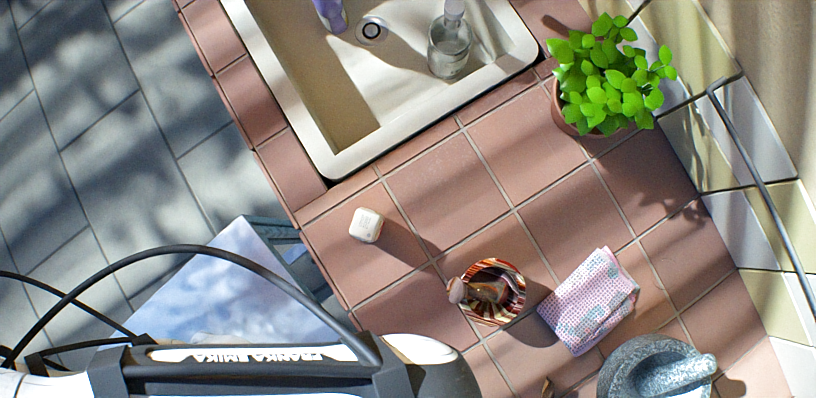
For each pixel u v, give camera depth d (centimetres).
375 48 113.9
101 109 185.1
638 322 94.5
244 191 183.6
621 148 95.9
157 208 183.3
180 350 34.0
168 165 184.0
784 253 76.1
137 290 181.9
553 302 92.3
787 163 65.1
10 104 185.2
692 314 94.5
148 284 182.2
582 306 92.3
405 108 113.3
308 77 113.6
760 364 94.0
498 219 95.7
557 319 92.1
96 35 186.5
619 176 95.7
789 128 62.5
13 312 181.1
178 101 185.2
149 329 93.3
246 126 96.0
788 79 57.8
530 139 96.0
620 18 71.0
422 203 95.4
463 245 95.1
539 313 93.1
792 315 81.6
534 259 95.0
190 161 184.0
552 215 95.3
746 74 65.6
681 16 70.5
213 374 30.4
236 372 30.7
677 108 88.5
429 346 38.6
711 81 72.8
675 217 95.4
